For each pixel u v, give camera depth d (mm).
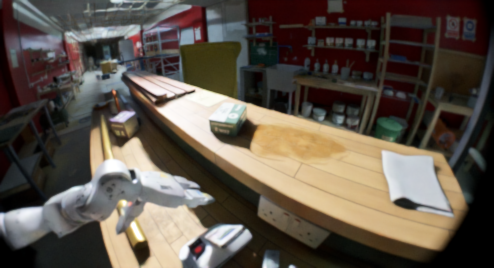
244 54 3140
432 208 70
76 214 122
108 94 1571
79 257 432
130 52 6665
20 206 514
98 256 499
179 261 194
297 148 279
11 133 576
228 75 2197
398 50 1307
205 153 322
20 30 1442
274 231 256
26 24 1664
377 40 1488
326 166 220
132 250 197
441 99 766
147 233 246
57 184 962
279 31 2526
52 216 117
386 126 1192
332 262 155
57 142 1655
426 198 87
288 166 237
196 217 304
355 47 1732
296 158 253
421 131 1109
